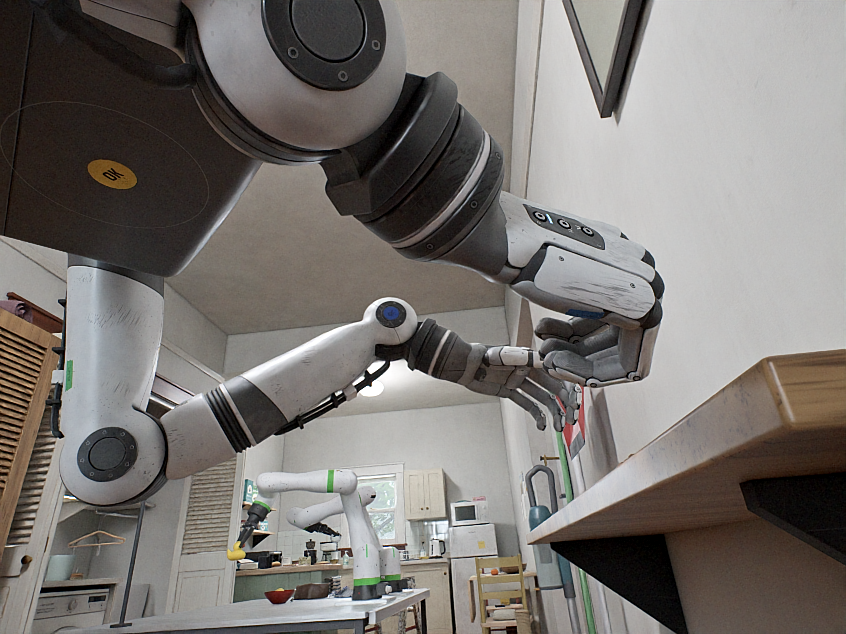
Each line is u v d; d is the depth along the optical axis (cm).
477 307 452.9
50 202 37.6
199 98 17.1
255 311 432.6
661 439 22.8
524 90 216.2
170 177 36.0
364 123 16.2
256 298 412.5
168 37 16.7
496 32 217.9
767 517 23.0
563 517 54.9
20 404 200.5
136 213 39.3
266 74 14.2
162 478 49.8
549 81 164.3
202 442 49.3
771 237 56.7
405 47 16.7
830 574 52.8
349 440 723.9
